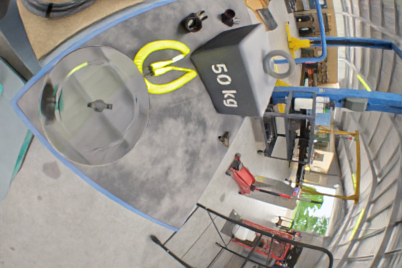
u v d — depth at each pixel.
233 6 0.546
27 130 0.281
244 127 2.045
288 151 2.033
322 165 10.074
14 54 0.311
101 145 0.184
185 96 0.400
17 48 0.130
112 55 0.182
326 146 11.999
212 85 0.429
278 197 2.058
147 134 0.325
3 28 0.062
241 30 0.397
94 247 0.651
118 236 0.802
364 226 3.234
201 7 0.407
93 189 0.703
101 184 0.247
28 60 0.207
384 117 3.827
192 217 1.395
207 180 0.506
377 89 4.151
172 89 0.350
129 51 0.270
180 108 0.391
